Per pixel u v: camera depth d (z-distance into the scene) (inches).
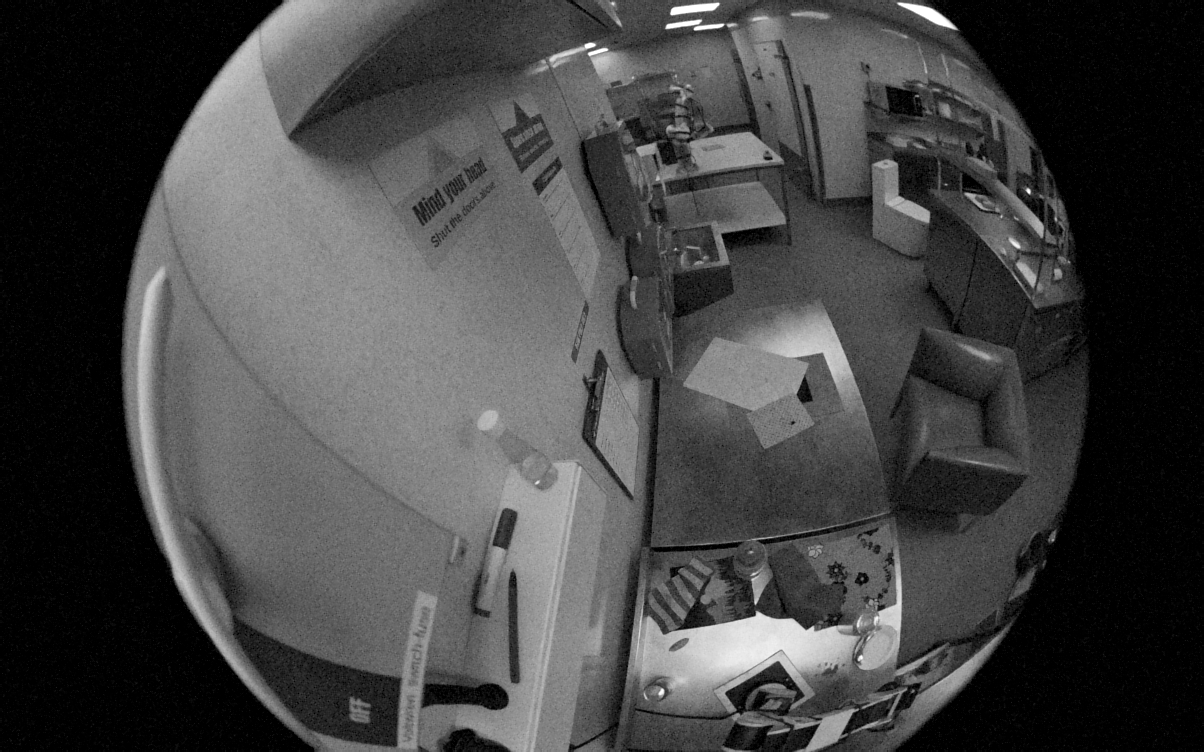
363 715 2.62
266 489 3.43
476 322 16.91
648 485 42.82
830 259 106.38
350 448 9.26
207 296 4.36
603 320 35.42
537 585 12.68
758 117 184.31
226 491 2.57
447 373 14.52
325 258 8.87
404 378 12.15
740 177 175.78
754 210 126.64
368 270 10.78
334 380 9.09
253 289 6.12
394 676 4.17
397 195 12.02
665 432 44.49
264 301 6.56
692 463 40.26
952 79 45.76
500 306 19.08
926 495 36.67
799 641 21.32
